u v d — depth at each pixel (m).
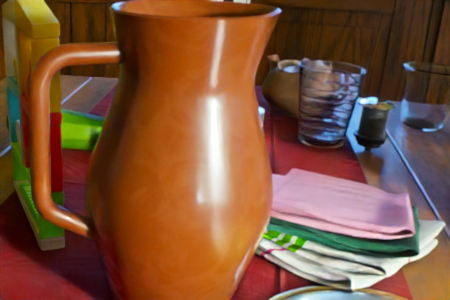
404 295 0.404
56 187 0.457
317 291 0.398
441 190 0.581
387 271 0.401
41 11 0.420
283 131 0.749
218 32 0.289
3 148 0.719
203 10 0.366
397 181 0.604
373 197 0.539
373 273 0.411
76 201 0.564
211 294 0.357
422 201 0.557
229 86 0.310
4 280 0.439
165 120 0.316
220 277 0.348
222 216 0.321
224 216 0.321
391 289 0.412
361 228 0.459
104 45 0.325
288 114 0.813
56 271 0.449
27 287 0.430
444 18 1.693
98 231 0.364
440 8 1.695
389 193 0.571
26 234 0.505
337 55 1.876
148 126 0.321
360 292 0.392
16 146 0.561
